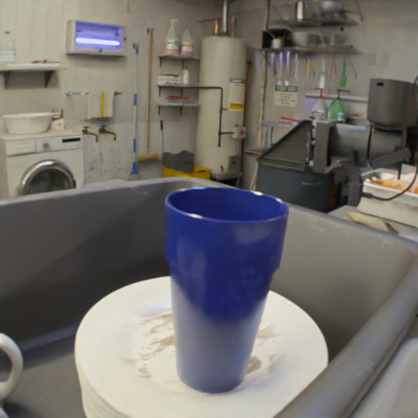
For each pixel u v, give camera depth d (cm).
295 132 48.0
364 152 43.9
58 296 39.9
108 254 44.4
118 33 300.1
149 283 38.7
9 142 211.4
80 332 28.6
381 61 270.7
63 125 262.9
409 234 83.1
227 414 21.3
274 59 353.2
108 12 289.4
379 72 274.4
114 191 44.1
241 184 417.9
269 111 370.8
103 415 22.7
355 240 34.2
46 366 34.0
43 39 256.2
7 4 225.7
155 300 36.3
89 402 23.8
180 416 20.8
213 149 367.2
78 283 41.7
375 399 18.5
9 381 26.8
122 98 325.0
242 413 21.4
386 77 270.6
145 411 20.9
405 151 41.1
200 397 23.9
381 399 18.6
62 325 40.4
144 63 331.5
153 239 49.4
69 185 248.3
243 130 361.3
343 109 287.4
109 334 29.4
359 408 17.9
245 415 21.2
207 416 21.0
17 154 217.4
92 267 42.9
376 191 93.8
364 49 279.7
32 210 36.7
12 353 26.0
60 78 276.8
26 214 36.2
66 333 40.1
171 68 355.5
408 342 23.8
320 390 12.8
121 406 21.0
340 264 35.4
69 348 37.7
